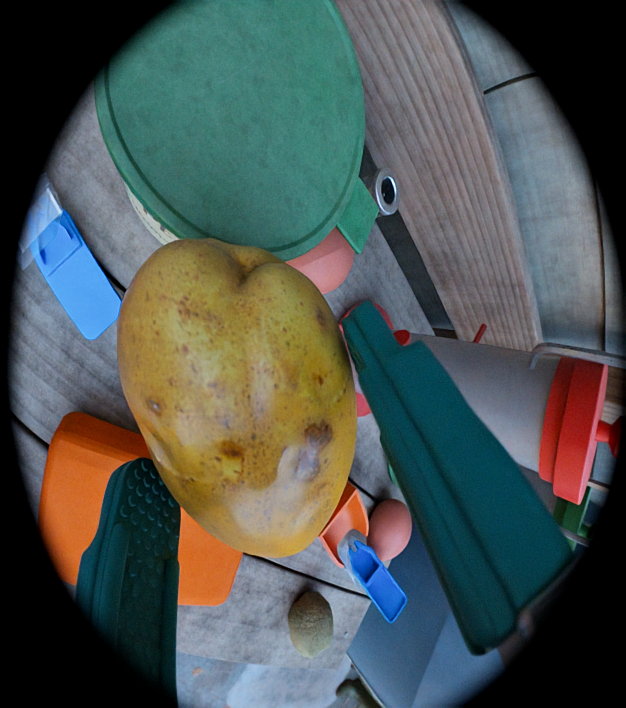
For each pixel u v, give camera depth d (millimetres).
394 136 285
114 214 193
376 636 491
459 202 295
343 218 168
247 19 122
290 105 141
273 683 1443
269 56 131
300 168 150
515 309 350
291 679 1523
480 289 367
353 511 354
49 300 174
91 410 199
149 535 83
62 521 153
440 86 220
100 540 69
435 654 392
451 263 368
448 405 51
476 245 321
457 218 311
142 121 105
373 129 294
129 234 201
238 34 121
